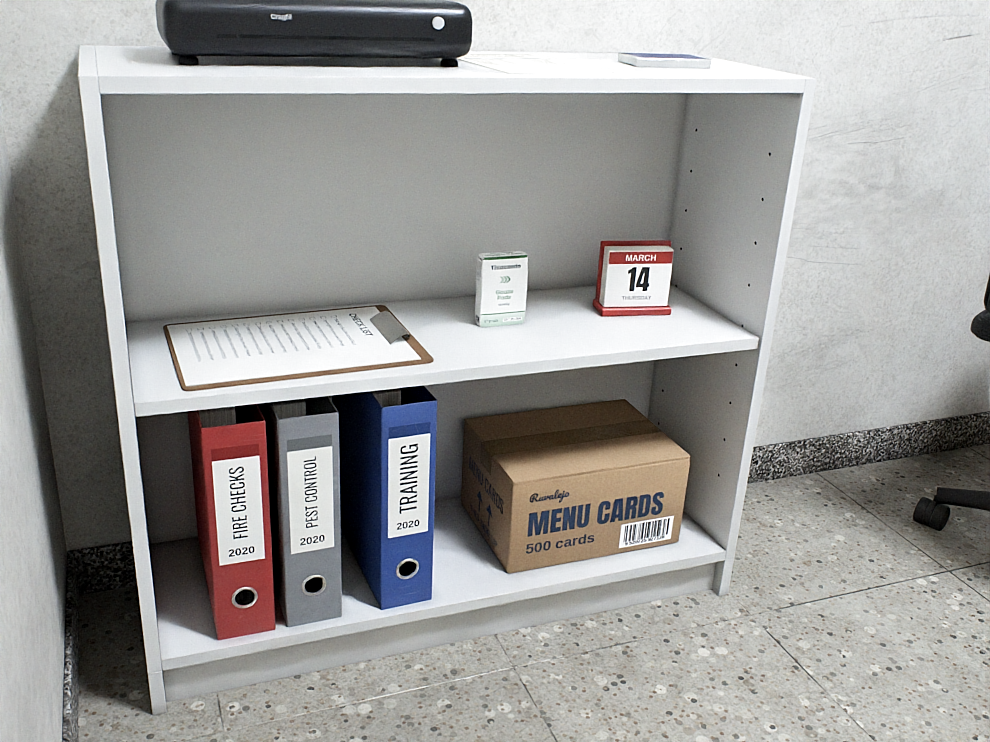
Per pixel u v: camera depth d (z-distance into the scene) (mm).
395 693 1358
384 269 1471
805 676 1431
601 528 1508
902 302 1922
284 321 1381
